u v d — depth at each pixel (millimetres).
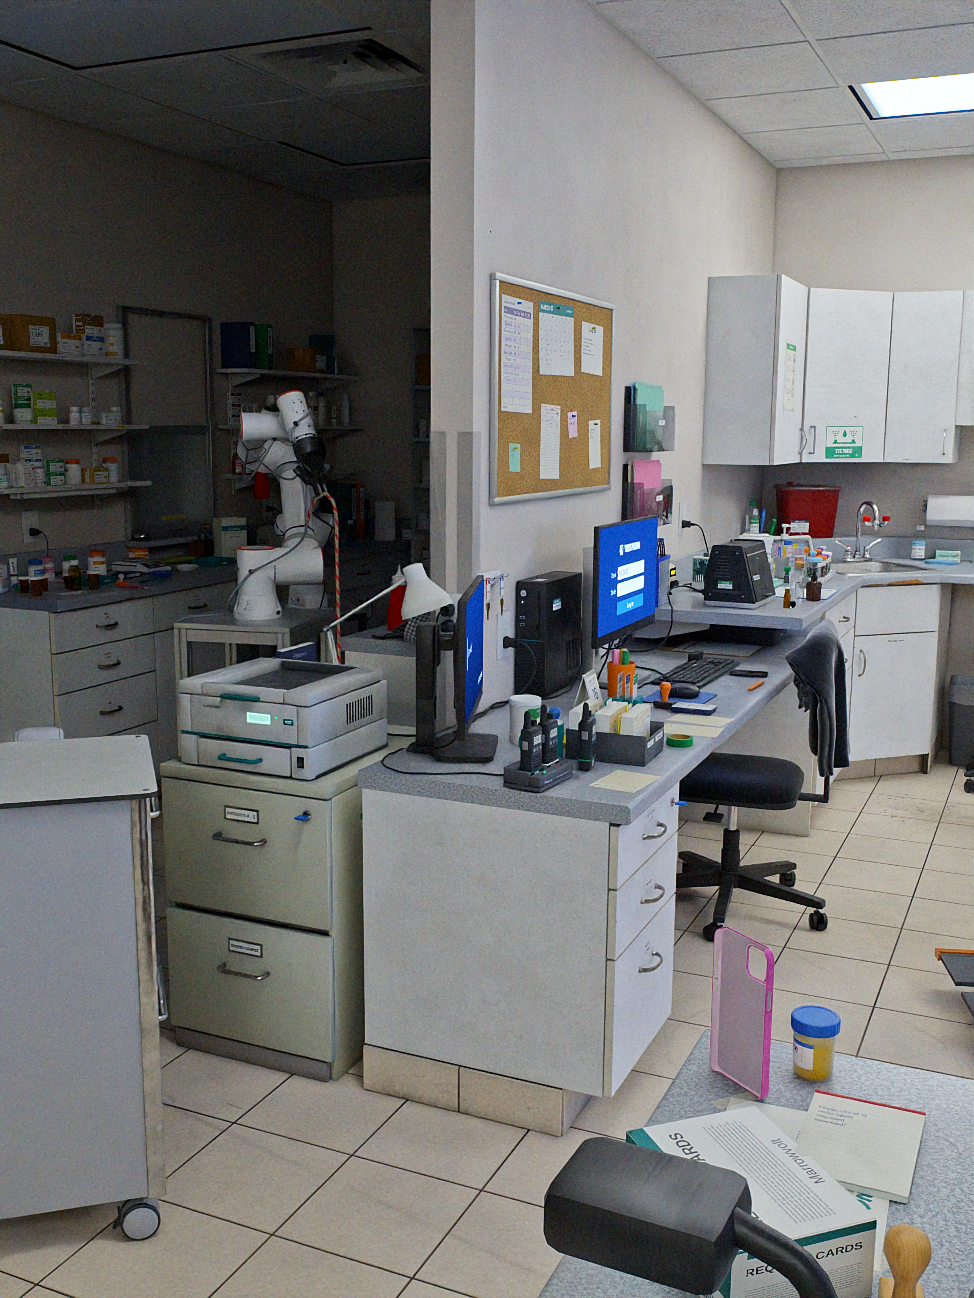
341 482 7341
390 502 6917
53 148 5171
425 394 6844
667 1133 1018
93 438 5499
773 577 5036
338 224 7091
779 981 3571
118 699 4880
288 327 6800
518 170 3387
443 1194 2570
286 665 3268
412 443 6769
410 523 7174
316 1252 2386
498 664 3526
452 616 3358
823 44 4103
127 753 2529
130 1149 2378
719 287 5141
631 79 4135
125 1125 2367
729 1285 876
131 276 5654
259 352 6342
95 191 5408
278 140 5552
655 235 4488
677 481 4978
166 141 5583
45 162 5138
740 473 5907
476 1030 2831
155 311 5765
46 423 5024
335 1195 2564
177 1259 2362
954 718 5823
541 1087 2776
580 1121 2844
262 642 3766
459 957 2820
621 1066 2769
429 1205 2533
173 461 7307
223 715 2968
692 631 4423
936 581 5471
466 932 2802
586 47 3758
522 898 2731
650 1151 669
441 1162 2682
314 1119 2844
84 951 2290
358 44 4160
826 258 6064
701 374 5170
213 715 2979
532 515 3664
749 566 4358
